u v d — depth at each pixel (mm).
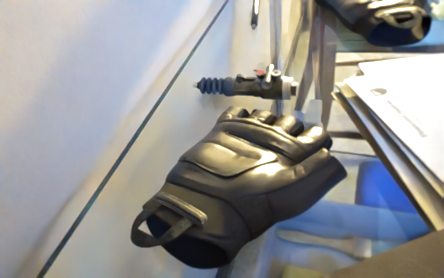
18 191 354
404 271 221
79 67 419
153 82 577
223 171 330
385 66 434
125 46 499
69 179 419
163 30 593
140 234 292
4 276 347
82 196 442
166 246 323
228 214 302
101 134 466
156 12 568
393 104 380
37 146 372
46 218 391
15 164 349
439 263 222
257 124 378
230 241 293
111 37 469
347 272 226
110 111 480
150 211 307
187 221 293
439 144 332
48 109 381
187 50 684
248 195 309
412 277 218
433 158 321
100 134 464
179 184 331
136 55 526
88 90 436
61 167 405
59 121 397
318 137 372
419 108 371
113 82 481
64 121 404
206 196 315
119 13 481
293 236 752
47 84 377
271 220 313
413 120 359
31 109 361
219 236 289
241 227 300
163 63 602
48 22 372
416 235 707
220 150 355
